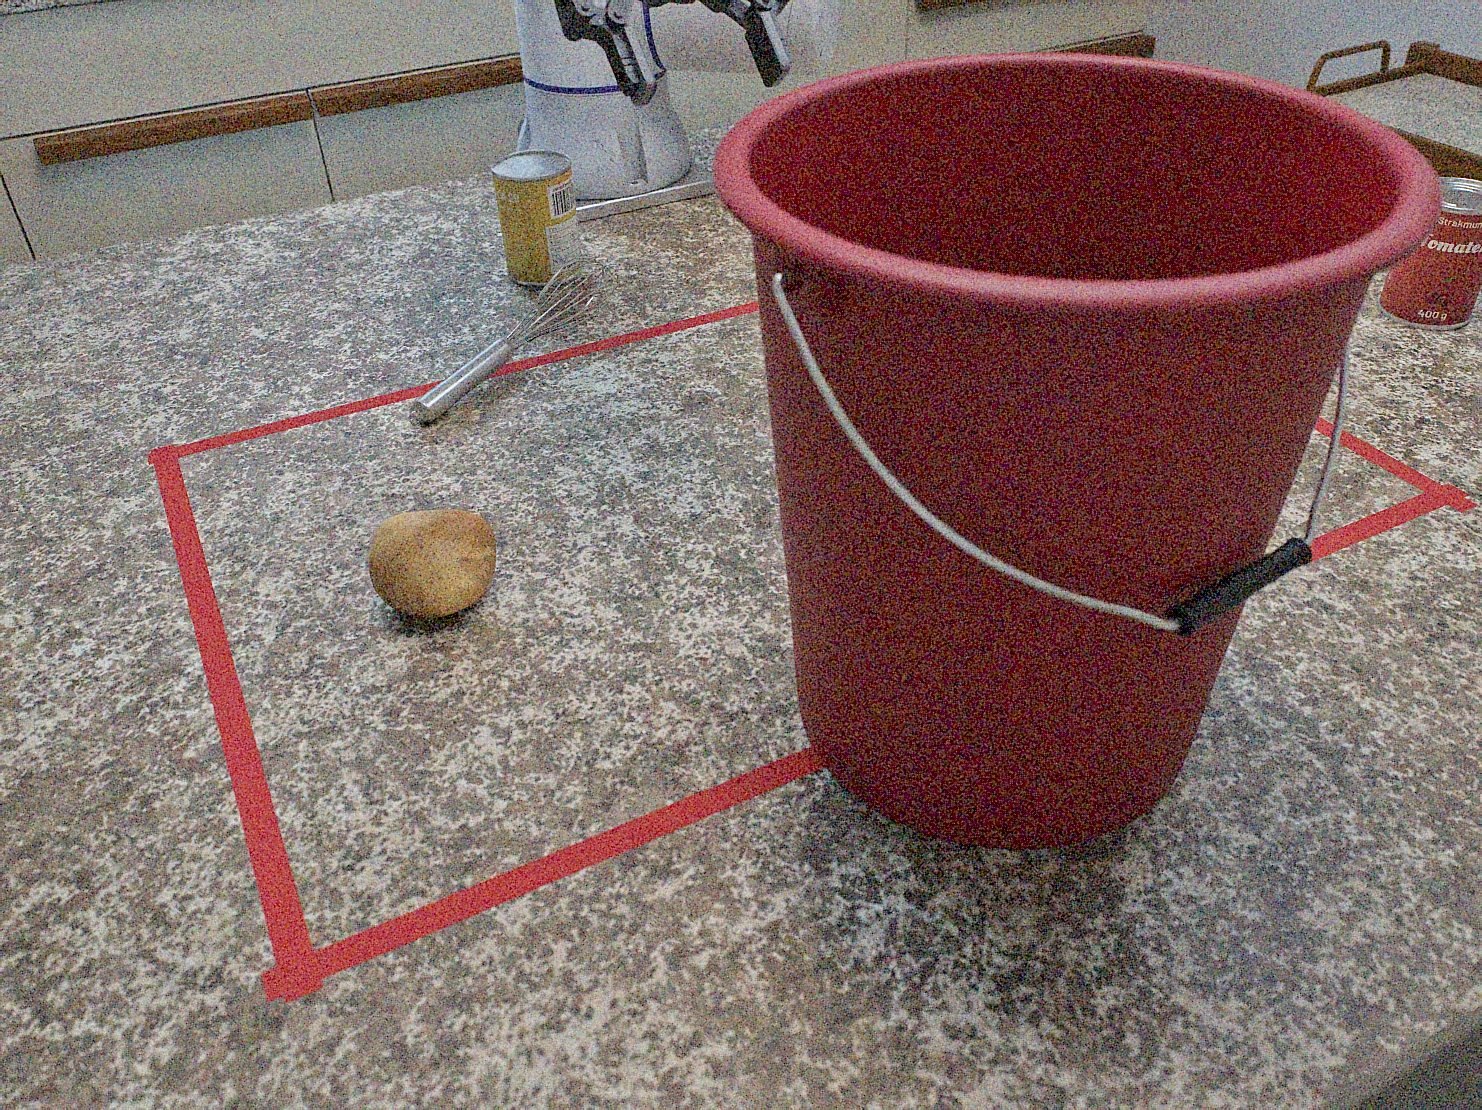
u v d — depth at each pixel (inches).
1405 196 18.50
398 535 30.70
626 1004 22.51
